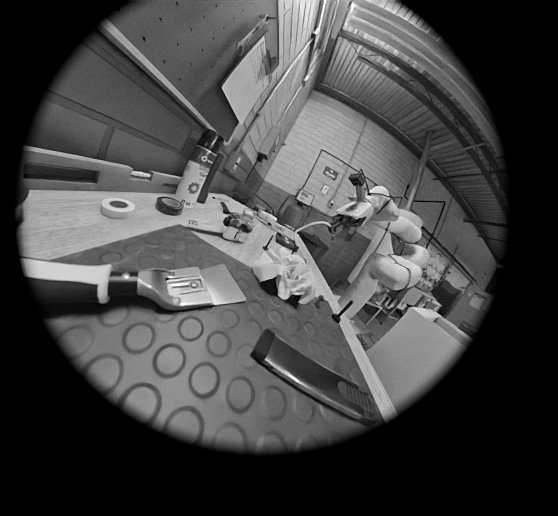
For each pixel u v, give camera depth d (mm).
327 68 1342
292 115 1436
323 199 1835
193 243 188
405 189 1611
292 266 240
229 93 307
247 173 1092
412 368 256
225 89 282
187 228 224
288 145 1838
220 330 85
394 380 279
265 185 1926
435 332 277
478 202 1057
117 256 86
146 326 56
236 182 953
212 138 268
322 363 79
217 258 187
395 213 326
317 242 1382
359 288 364
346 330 138
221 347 71
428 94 686
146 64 112
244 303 129
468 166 917
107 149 148
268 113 769
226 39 189
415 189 1242
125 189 192
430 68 392
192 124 320
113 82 98
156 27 81
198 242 199
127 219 141
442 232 1507
